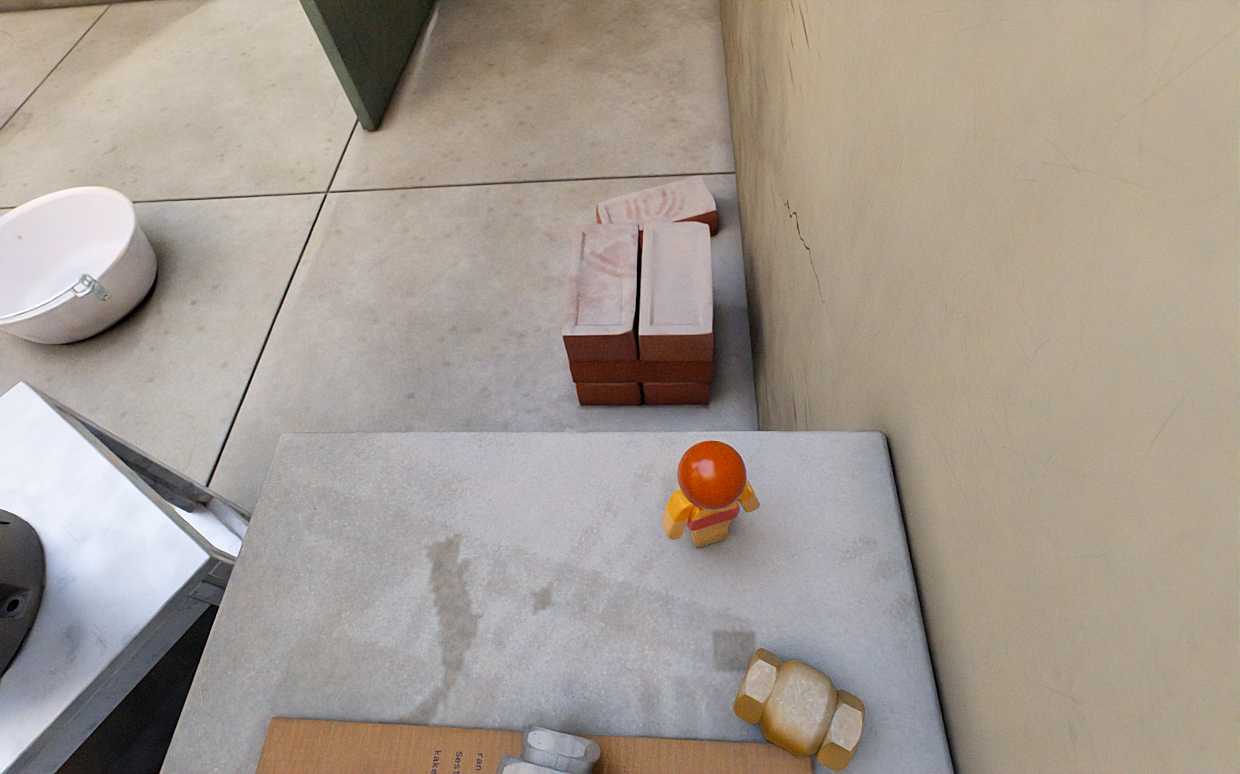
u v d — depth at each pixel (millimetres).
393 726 340
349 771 331
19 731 515
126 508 617
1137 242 188
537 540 392
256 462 1159
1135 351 189
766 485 397
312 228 1496
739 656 346
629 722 334
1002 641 269
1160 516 180
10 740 512
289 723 346
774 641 348
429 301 1328
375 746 336
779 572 368
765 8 930
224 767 341
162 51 2017
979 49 283
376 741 337
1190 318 169
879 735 320
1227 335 157
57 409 708
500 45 1836
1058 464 228
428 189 1521
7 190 1692
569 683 347
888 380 413
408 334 1286
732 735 326
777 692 301
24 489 640
